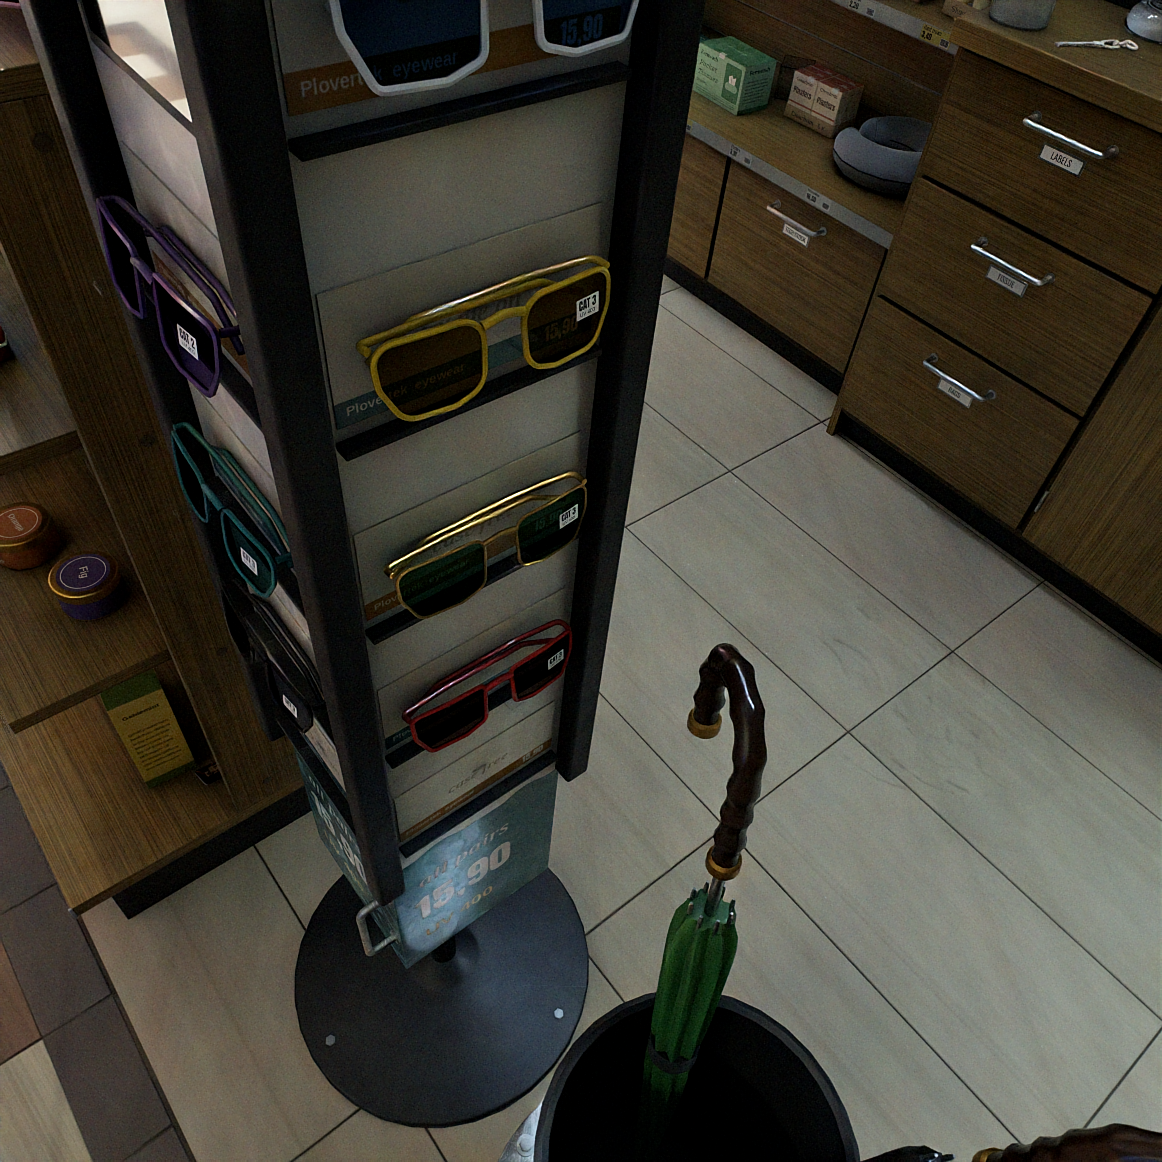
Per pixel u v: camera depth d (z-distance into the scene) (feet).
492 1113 4.107
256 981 4.412
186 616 3.392
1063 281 5.345
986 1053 4.448
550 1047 4.269
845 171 6.794
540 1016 4.335
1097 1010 4.617
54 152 2.197
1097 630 6.244
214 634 3.541
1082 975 4.725
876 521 6.768
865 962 4.687
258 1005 4.344
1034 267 5.441
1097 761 5.568
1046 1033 4.528
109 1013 4.275
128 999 4.320
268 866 4.777
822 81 7.177
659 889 4.855
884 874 5.000
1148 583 5.739
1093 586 6.121
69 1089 4.067
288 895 4.687
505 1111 4.139
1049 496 6.012
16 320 3.063
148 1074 4.126
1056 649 6.109
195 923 4.565
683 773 5.307
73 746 4.549
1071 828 5.263
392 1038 4.210
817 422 7.456
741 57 7.308
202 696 3.718
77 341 2.511
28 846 4.749
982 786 5.396
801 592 6.268
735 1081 3.258
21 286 2.336
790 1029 4.453
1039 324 5.567
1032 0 5.371
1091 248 5.146
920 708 5.721
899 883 4.973
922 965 4.698
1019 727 5.685
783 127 7.386
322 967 4.409
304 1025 4.256
